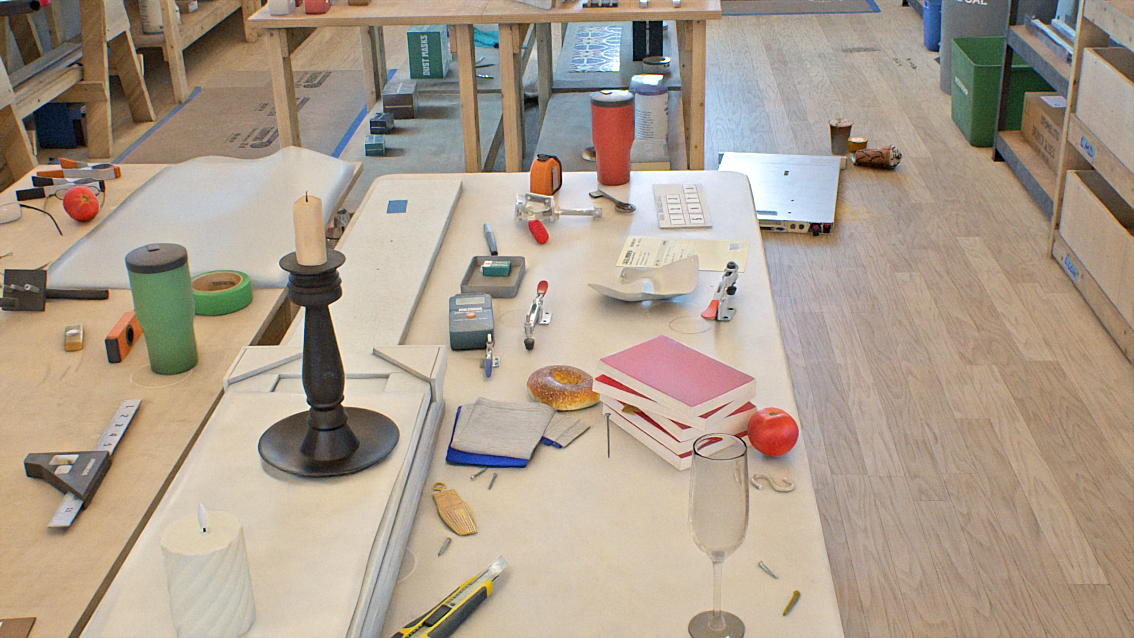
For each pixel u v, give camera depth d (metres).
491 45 5.779
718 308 2.043
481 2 3.797
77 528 1.548
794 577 1.450
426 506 1.601
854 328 3.774
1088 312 3.823
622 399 1.720
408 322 2.054
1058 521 2.873
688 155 5.060
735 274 2.112
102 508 1.586
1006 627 2.555
